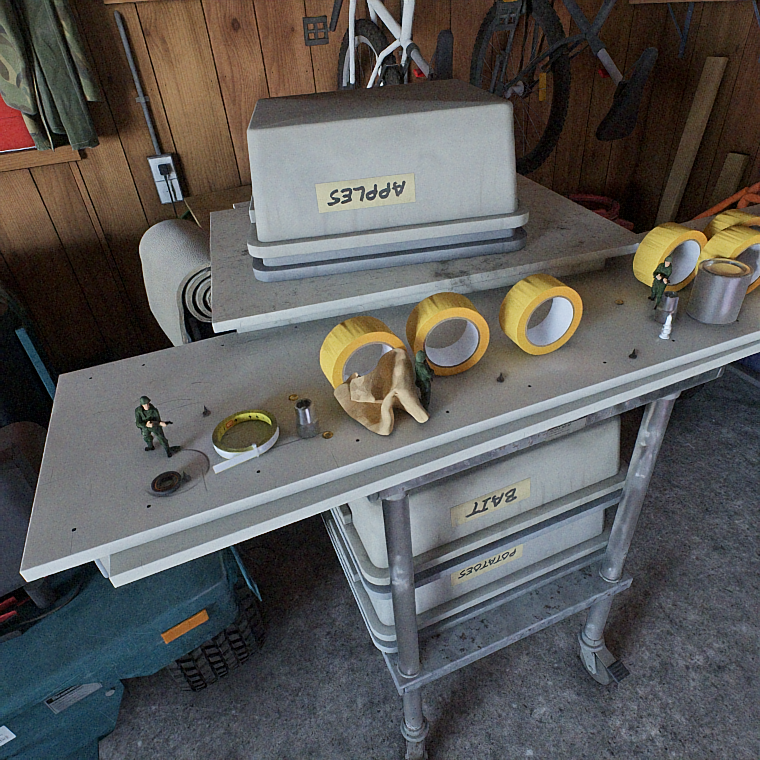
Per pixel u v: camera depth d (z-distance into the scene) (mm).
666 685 1379
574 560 1216
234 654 1299
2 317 1510
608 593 1183
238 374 825
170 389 806
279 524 619
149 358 883
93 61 1932
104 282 2336
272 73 2164
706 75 2537
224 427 710
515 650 1479
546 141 2023
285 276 959
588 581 1195
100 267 2298
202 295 1304
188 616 1013
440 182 929
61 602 976
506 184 946
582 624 1525
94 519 606
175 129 2138
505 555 1112
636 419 2212
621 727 1309
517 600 1170
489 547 1036
